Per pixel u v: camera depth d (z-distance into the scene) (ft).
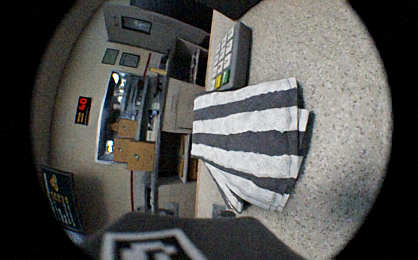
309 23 0.308
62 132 3.585
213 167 0.603
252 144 0.392
